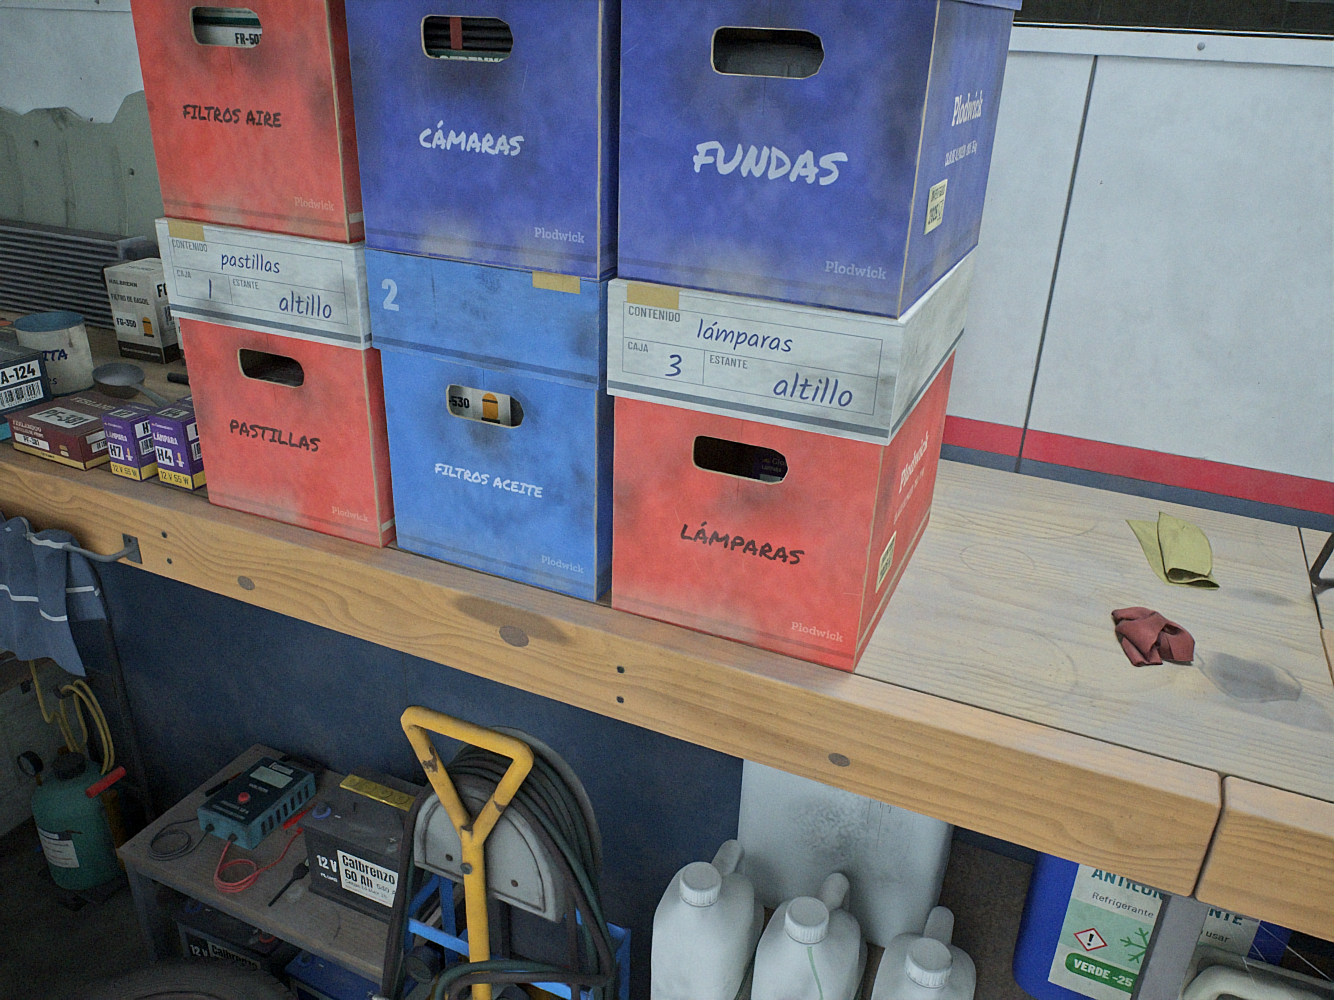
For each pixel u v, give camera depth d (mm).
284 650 2164
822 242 801
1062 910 1290
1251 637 1017
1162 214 1188
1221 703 915
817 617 929
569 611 1017
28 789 2522
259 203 1010
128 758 2592
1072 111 1187
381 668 2057
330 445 1090
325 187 967
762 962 1130
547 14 813
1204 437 1260
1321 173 1110
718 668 945
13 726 2449
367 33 883
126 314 1641
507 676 1062
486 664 1068
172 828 2062
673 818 1879
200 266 1062
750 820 1442
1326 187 1113
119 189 1802
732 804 1807
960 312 1073
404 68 882
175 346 1666
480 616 1046
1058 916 1297
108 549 1268
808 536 902
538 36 823
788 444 876
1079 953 1301
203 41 1006
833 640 932
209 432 1158
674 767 1830
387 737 2131
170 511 1191
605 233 880
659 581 986
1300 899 795
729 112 794
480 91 861
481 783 1274
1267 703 917
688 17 780
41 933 2229
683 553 962
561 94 834
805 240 806
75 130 1817
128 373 1534
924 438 1051
